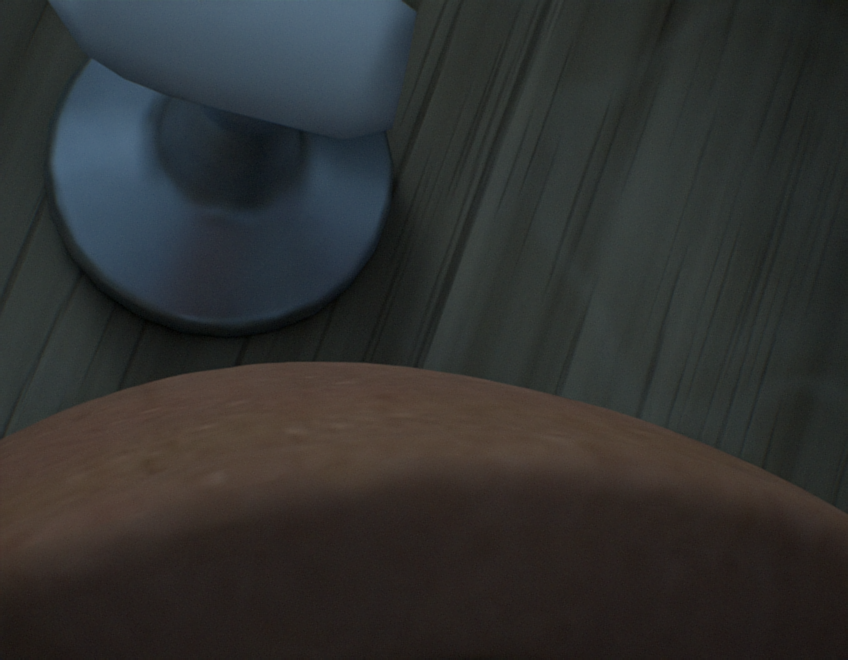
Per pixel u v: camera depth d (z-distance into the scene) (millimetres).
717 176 220
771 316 217
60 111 205
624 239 217
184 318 202
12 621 84
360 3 184
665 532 89
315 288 204
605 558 88
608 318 214
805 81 225
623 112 221
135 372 204
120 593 85
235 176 197
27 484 92
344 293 210
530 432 90
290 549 85
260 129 187
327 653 88
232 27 181
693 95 223
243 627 86
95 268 202
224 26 181
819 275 219
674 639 91
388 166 210
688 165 220
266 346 207
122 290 202
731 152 221
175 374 204
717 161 221
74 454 94
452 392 97
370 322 209
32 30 211
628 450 90
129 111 204
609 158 219
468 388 99
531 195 216
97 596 85
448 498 86
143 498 86
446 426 90
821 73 226
